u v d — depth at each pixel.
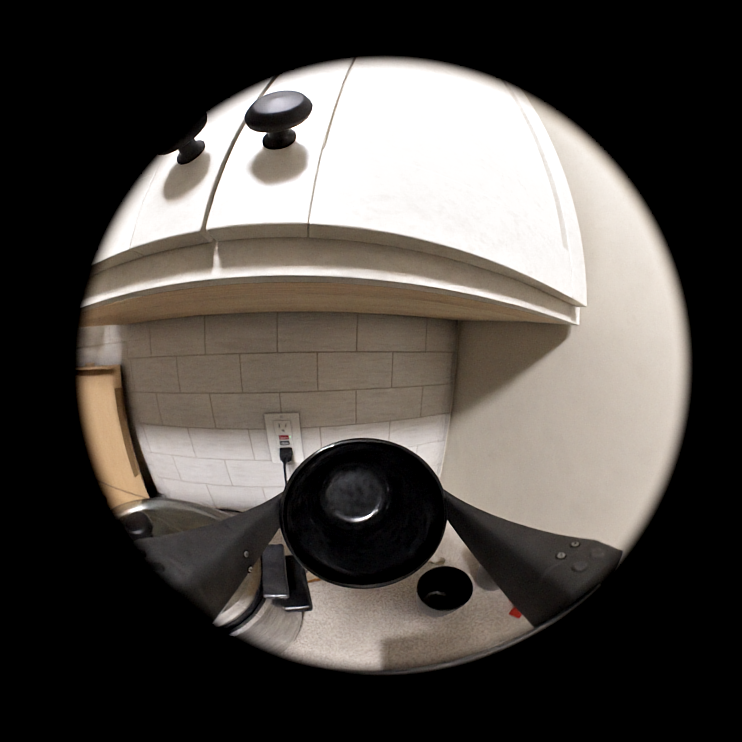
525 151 0.133
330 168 0.082
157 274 0.075
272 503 0.081
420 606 0.183
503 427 0.375
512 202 0.134
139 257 0.064
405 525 0.121
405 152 0.099
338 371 0.422
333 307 0.305
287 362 0.387
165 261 0.076
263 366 0.372
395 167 0.093
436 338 0.481
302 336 0.388
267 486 0.407
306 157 0.076
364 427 0.460
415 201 0.101
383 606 0.210
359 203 0.092
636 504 0.102
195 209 0.063
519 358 0.342
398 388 0.471
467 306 0.217
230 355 0.346
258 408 0.380
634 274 0.127
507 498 0.339
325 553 0.093
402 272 0.127
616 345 0.170
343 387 0.431
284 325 0.373
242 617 0.077
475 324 0.451
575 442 0.226
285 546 0.318
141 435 0.277
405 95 0.084
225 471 0.369
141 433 0.277
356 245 0.115
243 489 0.388
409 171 0.096
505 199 0.131
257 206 0.076
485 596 0.206
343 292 0.171
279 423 0.392
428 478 0.105
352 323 0.415
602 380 0.193
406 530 0.116
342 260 0.114
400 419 0.486
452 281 0.140
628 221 0.108
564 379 0.255
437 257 0.133
